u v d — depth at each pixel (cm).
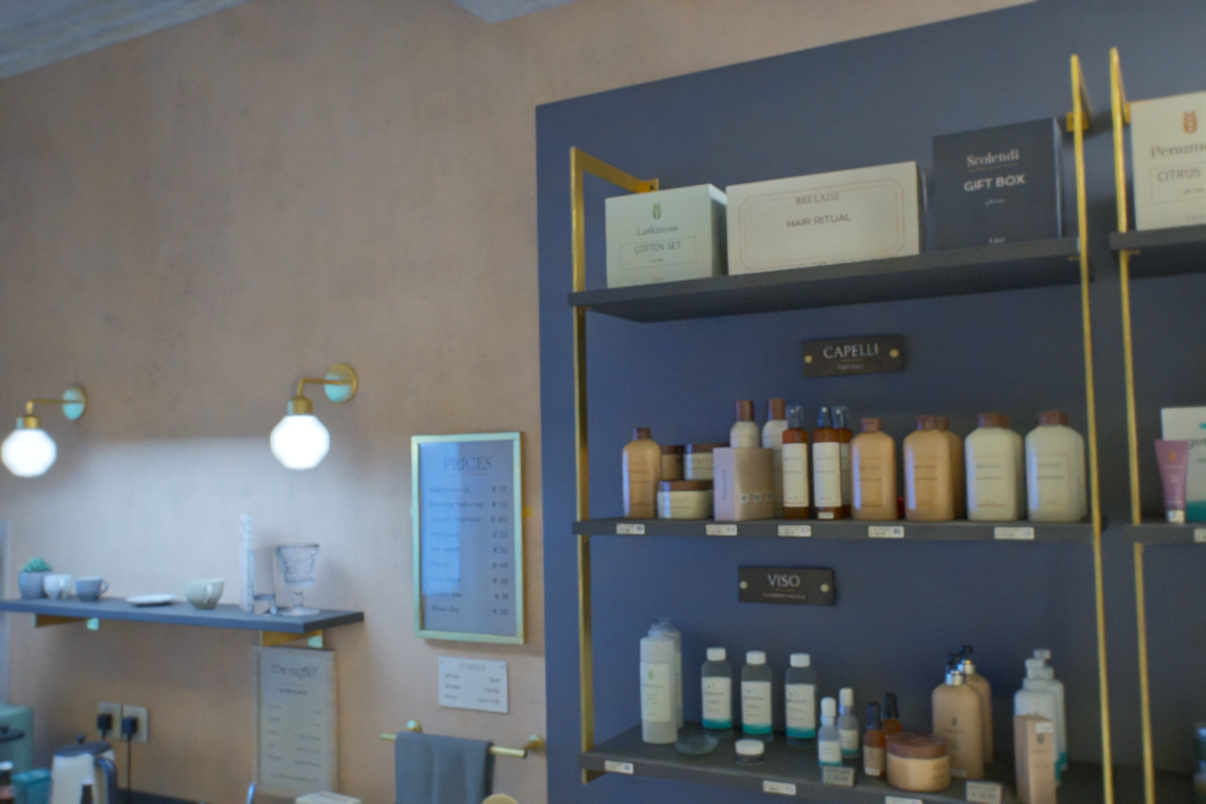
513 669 215.1
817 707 183.4
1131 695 160.7
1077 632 164.6
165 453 266.0
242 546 242.4
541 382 212.4
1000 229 154.2
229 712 252.0
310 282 245.4
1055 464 147.8
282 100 251.9
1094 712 163.0
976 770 155.6
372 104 238.7
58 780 239.2
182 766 258.7
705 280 166.0
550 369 211.5
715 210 178.5
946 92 177.3
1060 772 157.8
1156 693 159.2
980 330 173.2
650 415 200.7
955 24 177.0
